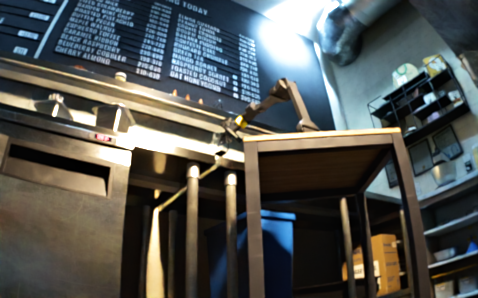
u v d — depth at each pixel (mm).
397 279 1760
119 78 1766
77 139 941
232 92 2603
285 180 1139
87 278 772
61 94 1774
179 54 2467
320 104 3247
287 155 954
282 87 1299
